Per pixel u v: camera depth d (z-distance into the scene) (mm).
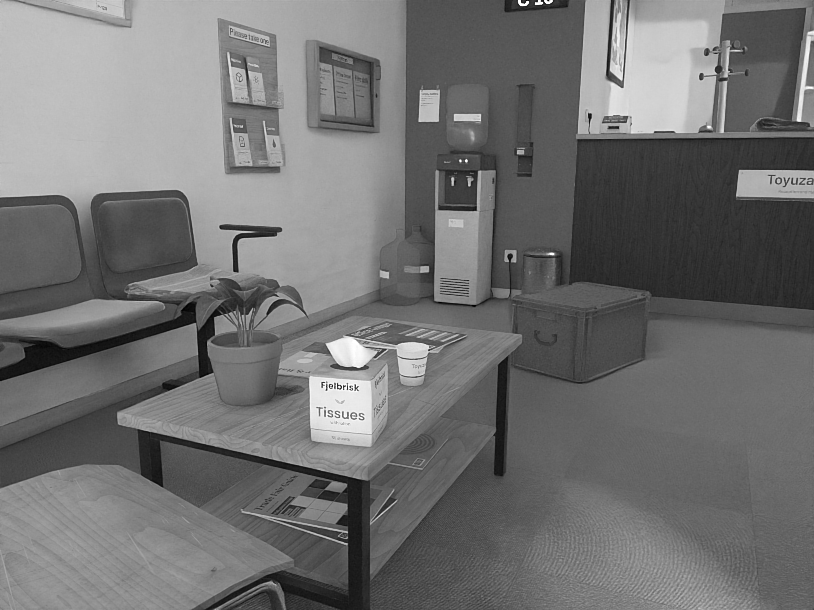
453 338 1851
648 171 4102
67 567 771
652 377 2936
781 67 5768
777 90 5811
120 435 2269
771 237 3891
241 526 1415
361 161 4179
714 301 4082
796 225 3827
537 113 4315
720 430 2353
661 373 2994
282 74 3355
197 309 1236
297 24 3430
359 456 1123
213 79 2908
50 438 2240
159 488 997
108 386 2545
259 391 1349
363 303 4356
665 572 1529
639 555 1595
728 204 3952
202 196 2914
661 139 4038
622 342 3037
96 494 938
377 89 4149
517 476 1994
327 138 3793
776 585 1485
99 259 2317
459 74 4480
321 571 1262
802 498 1876
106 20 2369
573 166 4282
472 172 4292
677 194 4058
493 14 4315
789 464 2089
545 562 1564
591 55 4411
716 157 3933
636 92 6290
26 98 2139
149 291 2277
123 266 2391
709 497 1877
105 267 2338
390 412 1323
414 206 4794
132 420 1300
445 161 4225
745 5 5789
